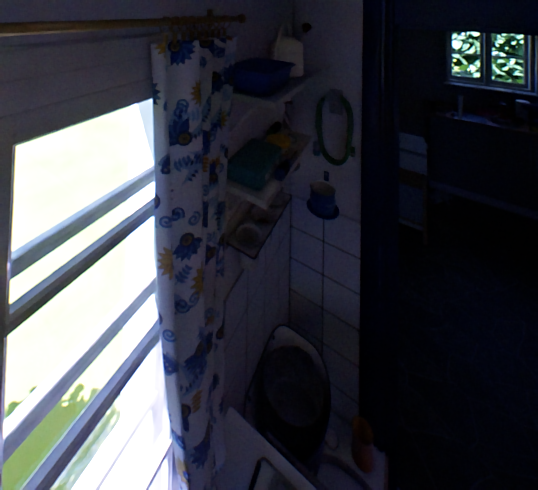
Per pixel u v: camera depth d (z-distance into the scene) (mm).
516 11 942
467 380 1513
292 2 1393
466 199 2980
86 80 439
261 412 1046
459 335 1723
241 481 687
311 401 1031
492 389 1479
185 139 557
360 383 1162
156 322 599
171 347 530
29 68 368
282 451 759
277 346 1147
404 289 2000
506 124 2812
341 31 1268
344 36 1260
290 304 1345
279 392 1053
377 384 1127
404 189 2541
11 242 365
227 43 695
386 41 1156
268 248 1136
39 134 388
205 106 616
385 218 1136
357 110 1220
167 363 532
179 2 687
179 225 555
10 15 391
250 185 779
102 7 510
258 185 769
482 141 2902
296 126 1368
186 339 548
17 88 360
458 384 1495
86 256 453
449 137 3047
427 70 3600
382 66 1154
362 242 1176
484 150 2887
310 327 1289
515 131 2745
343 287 1218
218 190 653
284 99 780
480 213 2777
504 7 958
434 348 1653
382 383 1116
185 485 532
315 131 1316
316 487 705
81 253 456
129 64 508
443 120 3081
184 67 564
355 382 1179
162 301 529
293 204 1354
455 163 3011
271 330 1167
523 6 933
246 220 958
